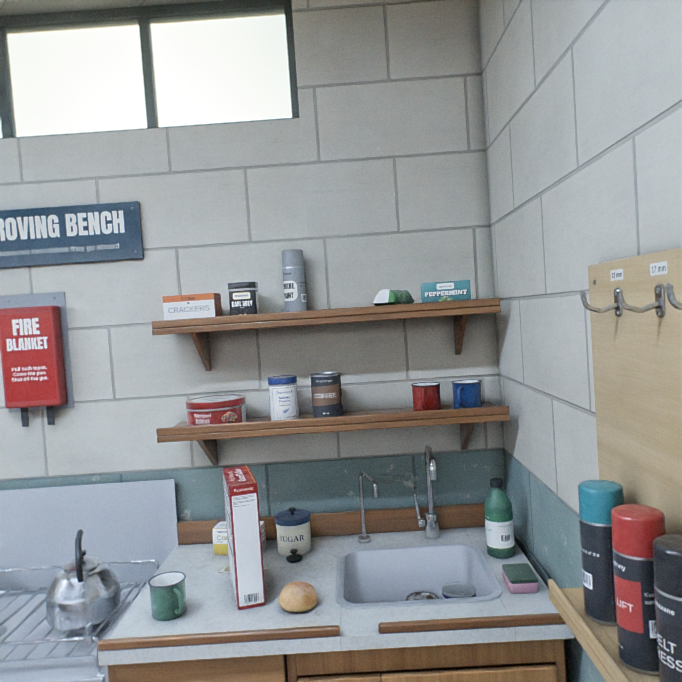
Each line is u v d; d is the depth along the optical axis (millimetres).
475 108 1857
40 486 1921
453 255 1874
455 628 1284
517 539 1794
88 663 1448
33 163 1885
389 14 1851
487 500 1650
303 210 1876
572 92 1147
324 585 1539
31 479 1920
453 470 1898
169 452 1910
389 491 1903
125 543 1896
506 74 1585
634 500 952
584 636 893
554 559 1450
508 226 1660
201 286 1890
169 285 1891
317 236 1879
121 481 1916
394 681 1316
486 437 1892
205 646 1296
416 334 1884
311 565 1667
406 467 1900
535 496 1574
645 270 866
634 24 896
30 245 1880
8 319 1851
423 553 1731
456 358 1885
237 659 1320
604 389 1037
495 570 1560
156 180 1880
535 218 1418
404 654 1331
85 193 1885
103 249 1876
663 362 833
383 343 1887
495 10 1653
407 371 1889
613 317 982
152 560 1821
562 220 1242
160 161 1878
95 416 1910
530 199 1447
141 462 1913
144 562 1822
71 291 1897
